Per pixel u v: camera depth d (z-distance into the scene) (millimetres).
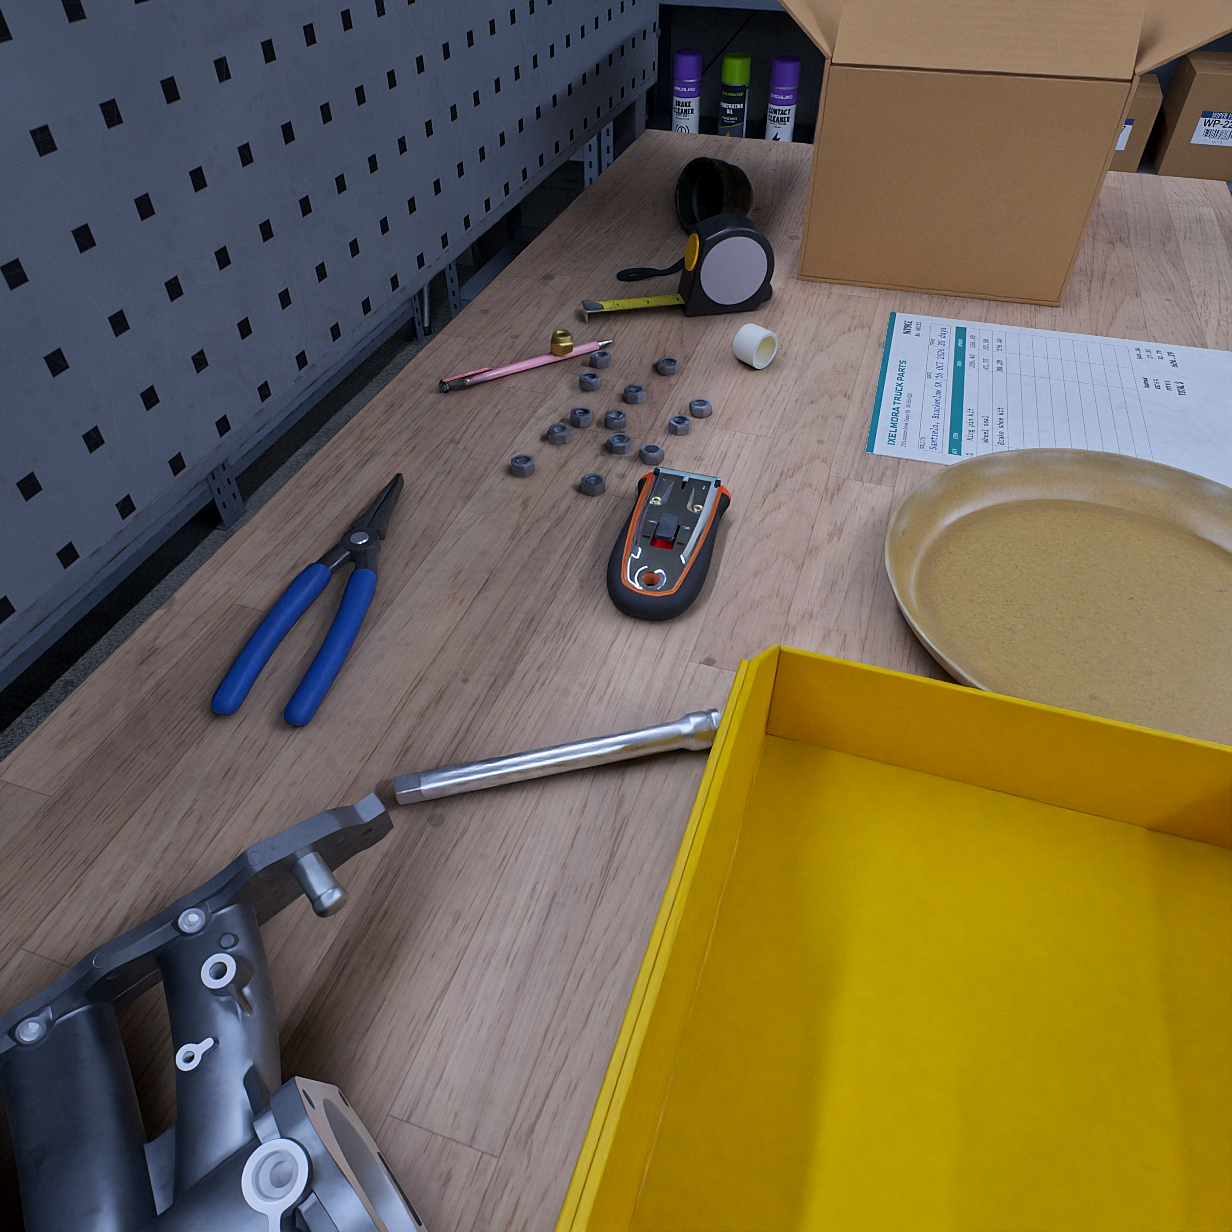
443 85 620
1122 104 648
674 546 497
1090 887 362
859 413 636
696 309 742
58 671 1696
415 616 491
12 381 364
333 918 364
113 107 381
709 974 338
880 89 682
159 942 294
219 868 381
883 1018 325
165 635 482
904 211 735
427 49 592
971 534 527
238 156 454
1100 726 352
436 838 390
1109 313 744
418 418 637
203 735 433
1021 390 655
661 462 595
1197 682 441
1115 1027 322
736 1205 284
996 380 666
